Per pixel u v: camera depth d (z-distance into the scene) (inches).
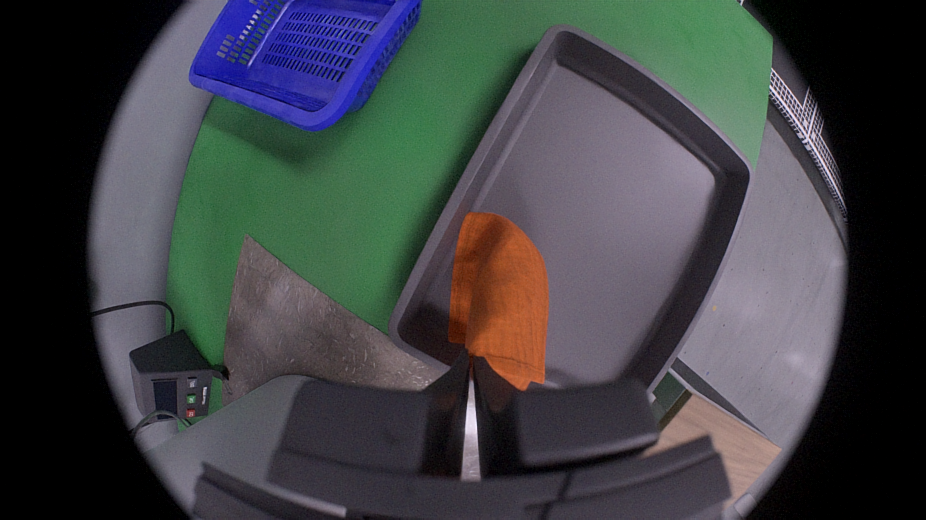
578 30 7.30
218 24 6.71
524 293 6.71
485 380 3.62
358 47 9.38
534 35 8.88
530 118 9.29
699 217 9.04
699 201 8.96
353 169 10.22
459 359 4.70
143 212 9.46
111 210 6.95
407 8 6.24
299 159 10.37
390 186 10.17
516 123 9.17
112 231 7.37
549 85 9.04
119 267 8.43
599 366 10.19
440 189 10.02
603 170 9.27
